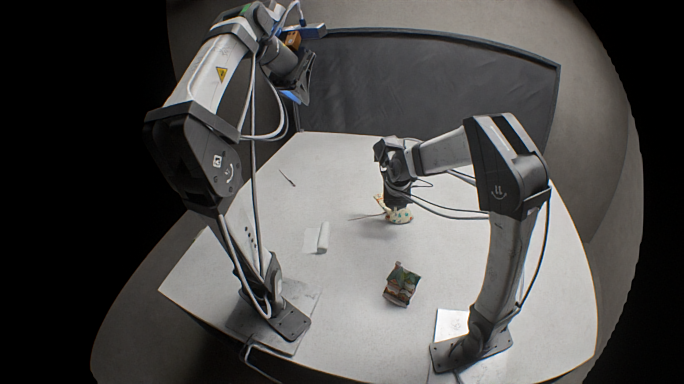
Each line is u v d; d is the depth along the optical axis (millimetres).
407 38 892
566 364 263
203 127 227
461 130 291
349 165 1025
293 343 452
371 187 894
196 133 218
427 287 555
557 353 310
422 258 628
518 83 820
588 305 365
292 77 433
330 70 1089
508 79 834
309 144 1212
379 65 1008
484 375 340
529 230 250
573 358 261
